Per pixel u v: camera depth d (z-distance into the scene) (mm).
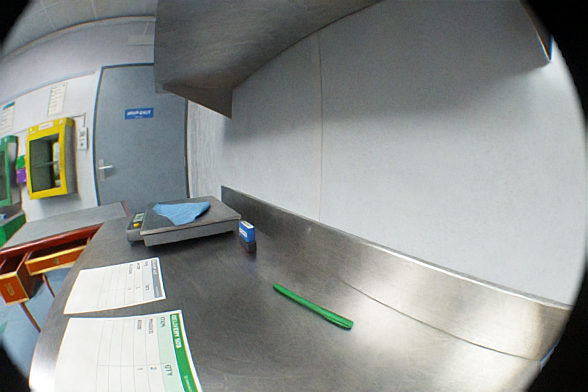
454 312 123
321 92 294
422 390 66
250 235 386
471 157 124
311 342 170
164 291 239
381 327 175
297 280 299
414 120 177
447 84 127
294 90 354
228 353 151
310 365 138
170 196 1600
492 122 91
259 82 465
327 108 293
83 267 224
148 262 310
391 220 224
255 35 284
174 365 117
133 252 338
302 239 367
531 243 52
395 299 201
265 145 474
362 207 264
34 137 478
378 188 238
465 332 100
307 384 114
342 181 291
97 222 692
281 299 251
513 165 77
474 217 126
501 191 94
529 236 56
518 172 71
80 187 1011
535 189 51
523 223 66
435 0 79
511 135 73
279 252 399
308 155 349
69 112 785
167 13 163
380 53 187
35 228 396
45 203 732
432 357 101
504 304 63
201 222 425
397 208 216
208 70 428
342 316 208
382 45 180
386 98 203
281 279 302
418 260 180
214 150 887
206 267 327
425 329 147
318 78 292
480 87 91
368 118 233
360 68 222
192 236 419
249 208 560
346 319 192
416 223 193
